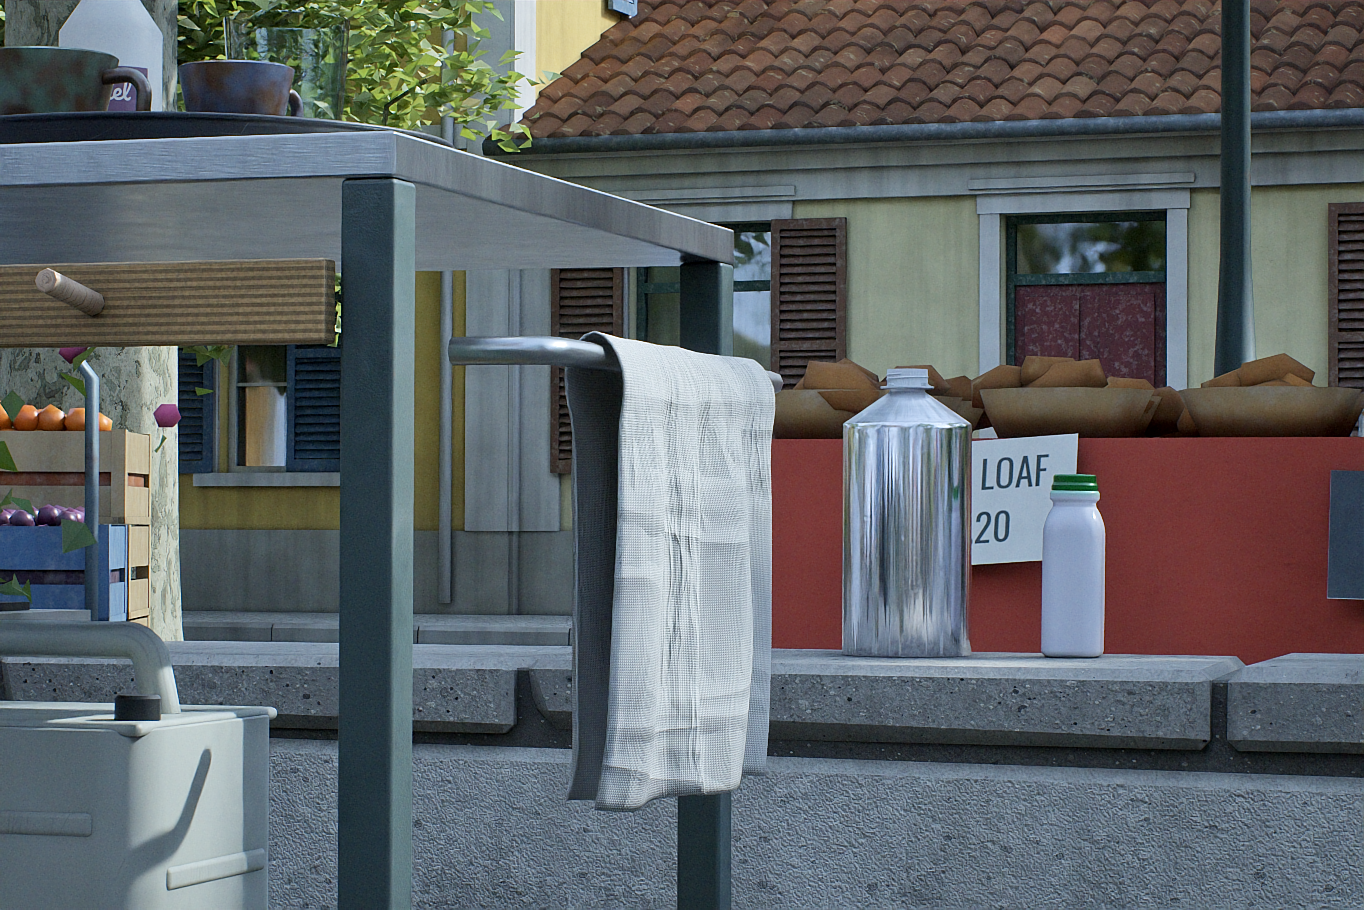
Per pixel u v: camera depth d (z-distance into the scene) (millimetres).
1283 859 2790
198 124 1722
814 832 2912
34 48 1795
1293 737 2784
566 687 2977
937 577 3065
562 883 2980
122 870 1867
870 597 3072
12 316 1629
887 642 3063
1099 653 3066
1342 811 2776
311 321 1581
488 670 2999
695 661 1797
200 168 1613
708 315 2082
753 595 1918
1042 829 2852
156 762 1879
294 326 1584
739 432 1874
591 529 1748
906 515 3061
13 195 1679
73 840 1871
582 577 1741
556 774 2984
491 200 1705
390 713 1579
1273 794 2794
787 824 2919
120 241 1950
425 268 2146
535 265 2118
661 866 2953
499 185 1714
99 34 2136
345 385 1588
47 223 1835
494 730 3004
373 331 1584
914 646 3059
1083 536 3057
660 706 1775
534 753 2999
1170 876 2818
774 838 2923
